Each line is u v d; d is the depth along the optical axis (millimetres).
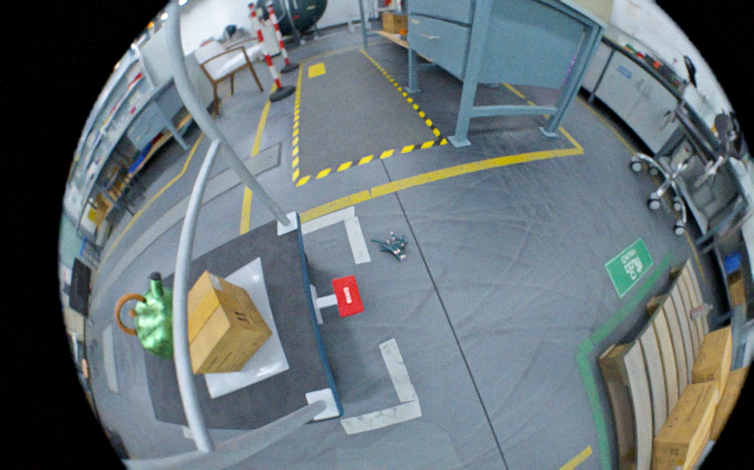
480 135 959
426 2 501
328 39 2278
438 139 930
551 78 675
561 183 844
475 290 653
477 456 452
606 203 812
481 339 595
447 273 676
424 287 659
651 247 717
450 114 1036
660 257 693
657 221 790
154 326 301
